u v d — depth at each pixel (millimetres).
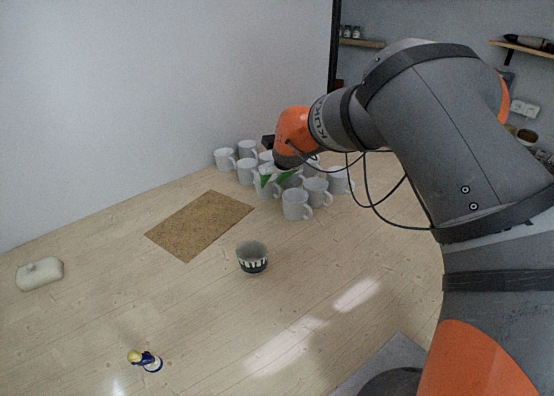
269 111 1194
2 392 379
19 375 422
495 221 183
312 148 633
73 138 729
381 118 262
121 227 855
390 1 1331
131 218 893
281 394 454
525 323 143
